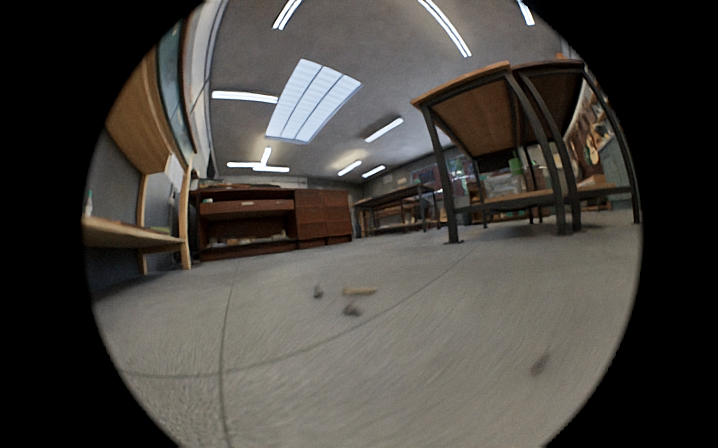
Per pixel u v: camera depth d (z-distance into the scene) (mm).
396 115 3160
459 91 565
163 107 184
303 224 1969
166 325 99
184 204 678
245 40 721
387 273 379
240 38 647
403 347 117
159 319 103
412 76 1954
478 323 120
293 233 2042
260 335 141
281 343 130
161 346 58
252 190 1596
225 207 1361
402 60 1606
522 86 362
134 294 133
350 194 8035
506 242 491
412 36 1104
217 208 1302
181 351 71
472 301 166
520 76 300
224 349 102
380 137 4135
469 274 265
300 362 104
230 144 2934
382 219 7606
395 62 1659
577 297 66
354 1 545
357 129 3652
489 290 180
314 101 2578
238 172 4499
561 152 293
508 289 162
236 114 2095
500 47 758
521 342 71
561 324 57
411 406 57
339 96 2558
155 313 112
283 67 1471
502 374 54
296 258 929
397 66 1745
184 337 95
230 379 67
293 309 217
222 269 658
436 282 264
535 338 65
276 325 167
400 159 5762
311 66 1687
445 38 1015
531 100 440
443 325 136
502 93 504
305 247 2034
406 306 196
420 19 771
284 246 1860
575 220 293
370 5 616
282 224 2340
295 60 1404
